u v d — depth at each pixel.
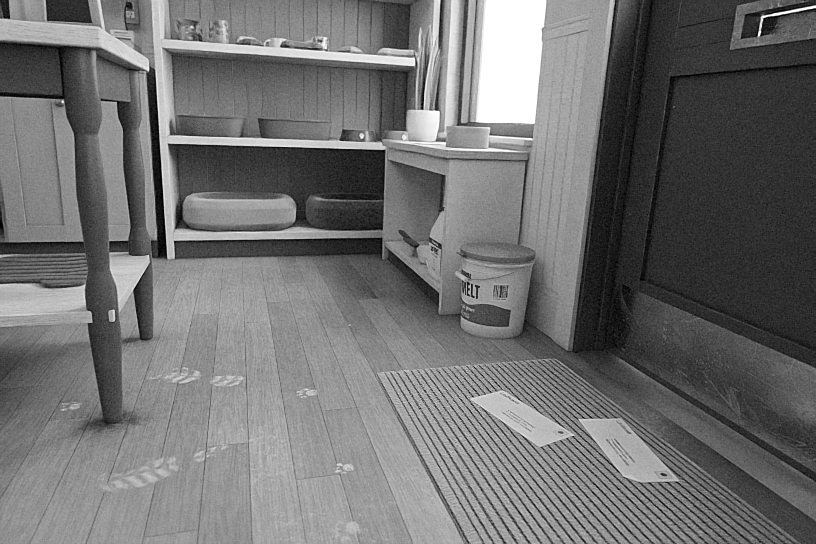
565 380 1.522
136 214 1.598
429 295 2.222
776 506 1.051
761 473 1.144
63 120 2.379
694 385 1.402
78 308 1.170
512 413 1.333
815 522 1.011
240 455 1.138
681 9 1.408
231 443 1.178
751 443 1.255
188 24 2.535
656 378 1.533
